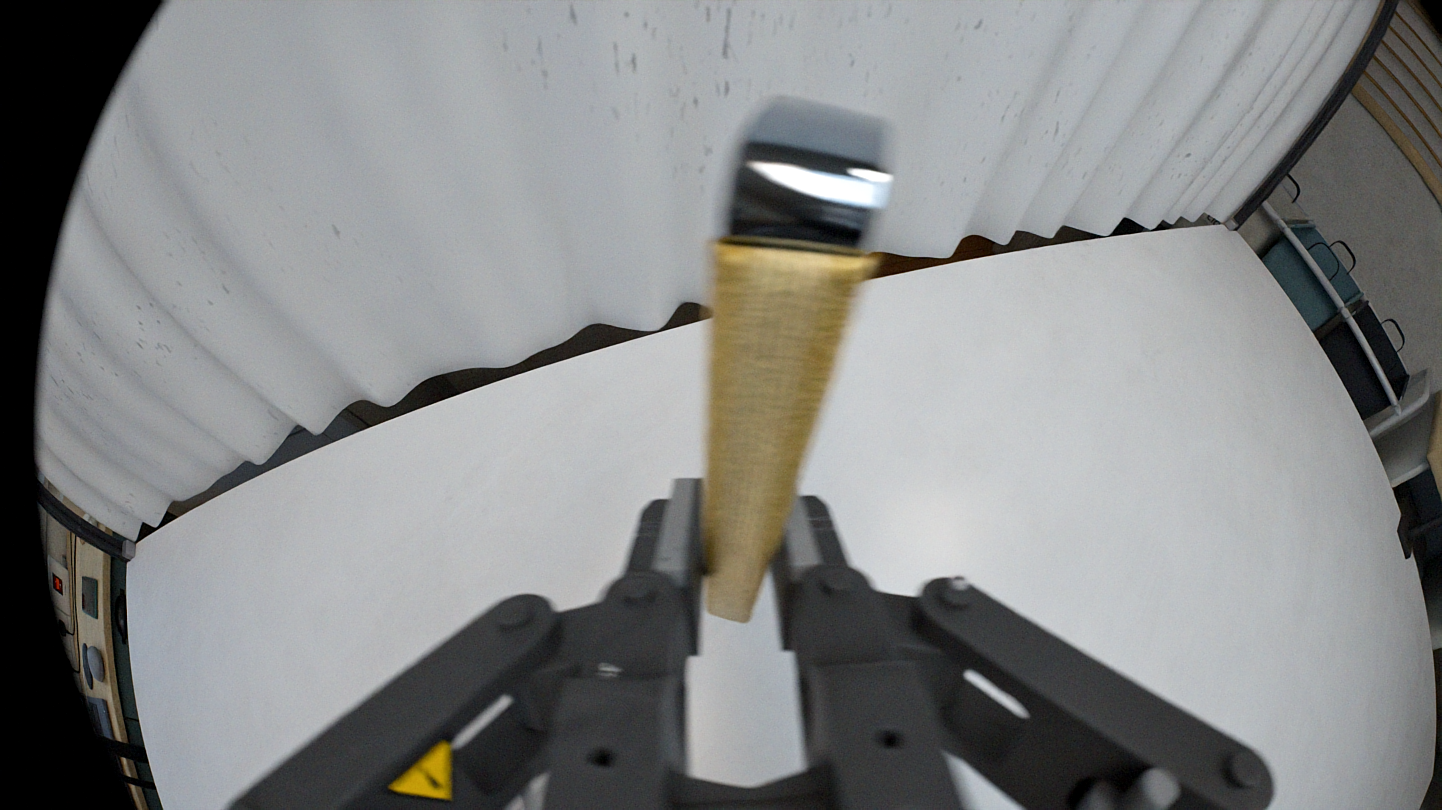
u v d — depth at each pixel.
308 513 0.277
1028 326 0.429
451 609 0.269
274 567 0.252
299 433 0.501
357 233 0.207
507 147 0.215
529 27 0.165
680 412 0.351
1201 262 0.544
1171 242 0.550
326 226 0.191
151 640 0.175
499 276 0.282
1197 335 0.466
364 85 0.140
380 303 0.257
